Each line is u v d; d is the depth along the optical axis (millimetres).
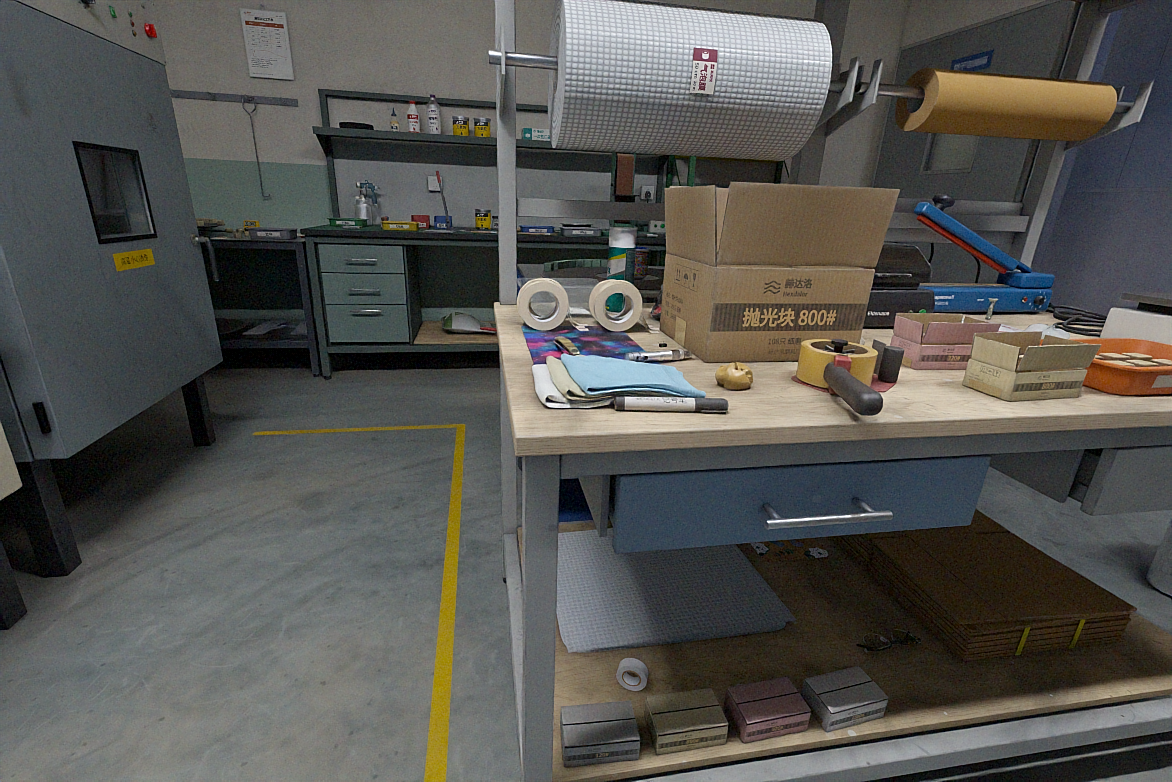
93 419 1488
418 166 3490
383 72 3303
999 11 3091
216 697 1168
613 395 650
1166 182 3674
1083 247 4172
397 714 1143
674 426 607
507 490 1438
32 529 1454
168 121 1892
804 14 3626
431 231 3005
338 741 1083
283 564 1588
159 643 1301
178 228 1932
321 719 1127
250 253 3496
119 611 1394
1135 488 798
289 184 3408
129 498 1897
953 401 725
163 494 1928
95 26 1565
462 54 3346
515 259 1244
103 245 1547
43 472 1439
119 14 1673
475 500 1961
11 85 1263
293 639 1324
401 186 3511
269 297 3602
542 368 754
